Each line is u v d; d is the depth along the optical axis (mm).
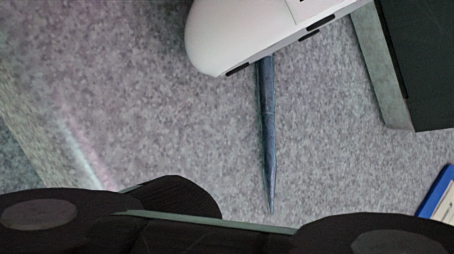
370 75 325
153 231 63
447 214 389
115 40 211
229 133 252
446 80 303
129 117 215
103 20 208
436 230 64
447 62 298
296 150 284
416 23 294
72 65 199
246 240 61
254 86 263
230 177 252
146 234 62
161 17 226
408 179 361
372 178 332
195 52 198
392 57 312
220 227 65
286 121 279
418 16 292
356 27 314
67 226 66
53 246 61
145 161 220
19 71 191
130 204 111
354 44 320
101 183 208
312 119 293
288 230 65
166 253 60
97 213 70
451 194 394
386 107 330
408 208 361
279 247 59
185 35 204
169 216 69
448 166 394
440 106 314
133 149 216
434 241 60
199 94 240
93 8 205
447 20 287
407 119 325
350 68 317
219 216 127
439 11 287
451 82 302
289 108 280
